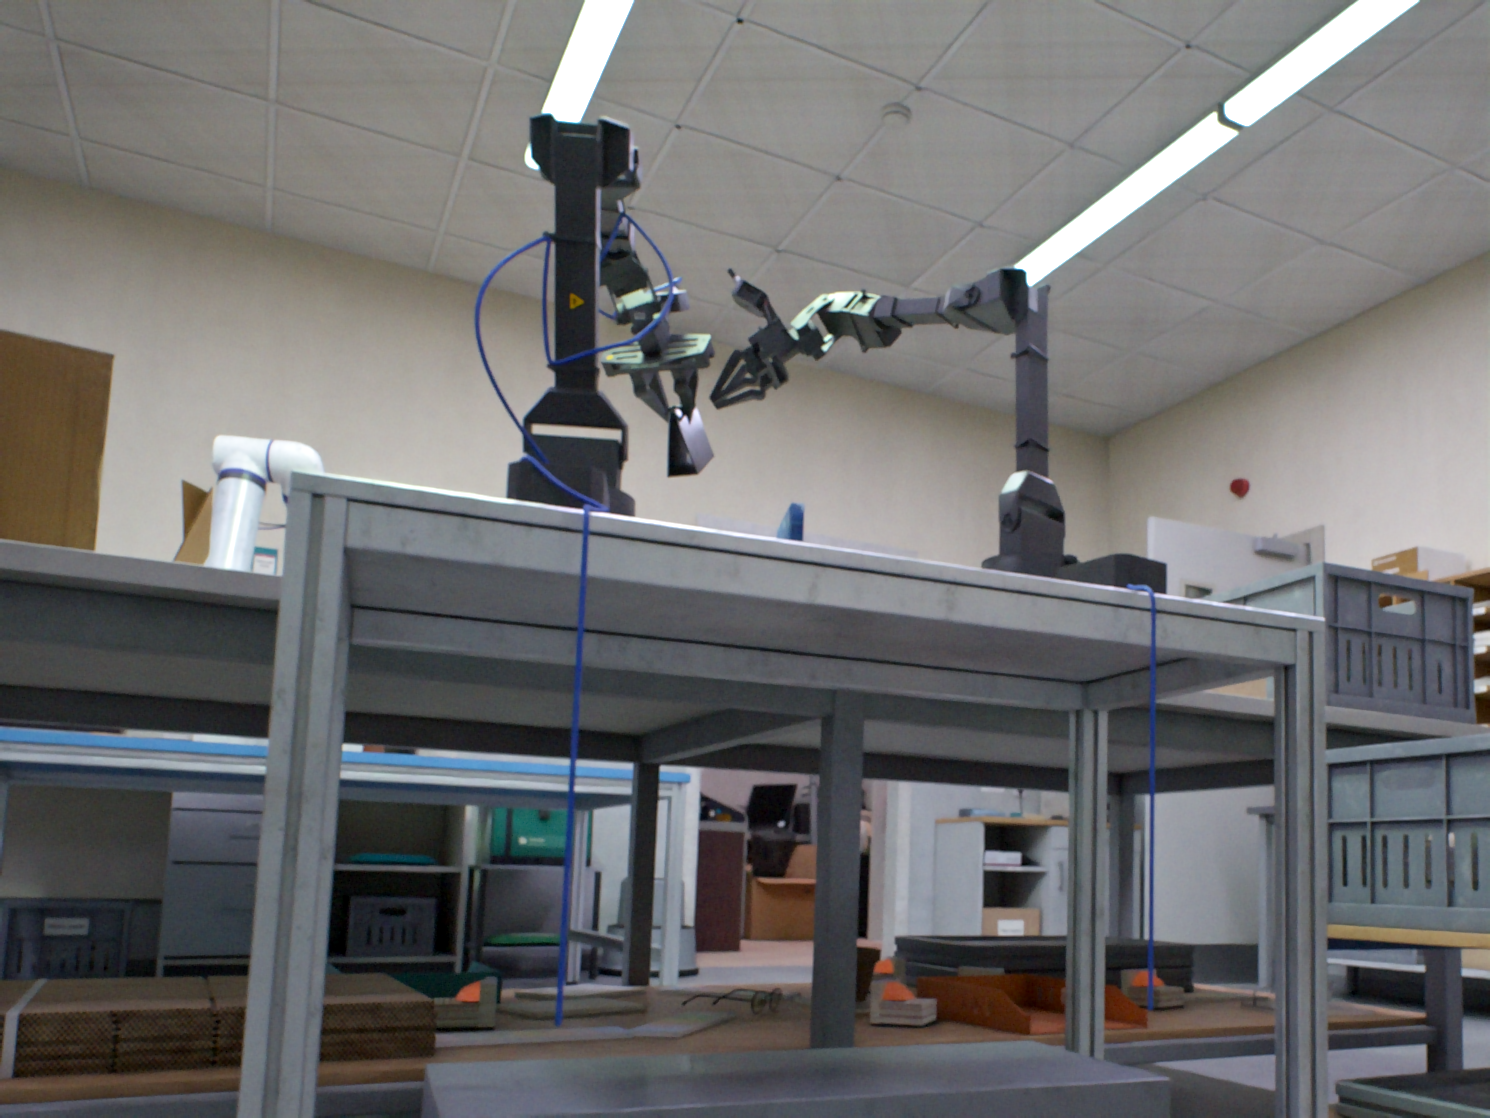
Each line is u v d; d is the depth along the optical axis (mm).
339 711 1325
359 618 1343
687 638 1484
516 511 996
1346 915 1930
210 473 4935
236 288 5032
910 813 6378
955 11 3699
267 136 4424
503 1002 2253
